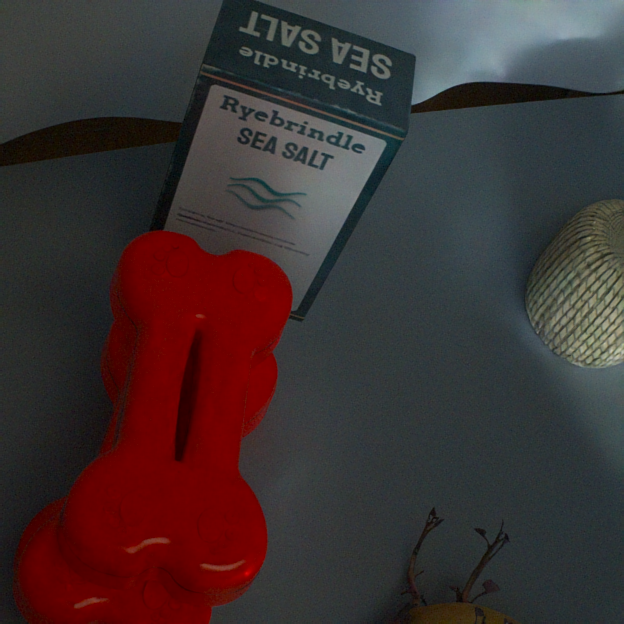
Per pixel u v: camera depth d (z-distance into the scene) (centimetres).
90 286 48.4
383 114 40.1
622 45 66.2
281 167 42.5
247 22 40.8
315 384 49.2
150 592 35.7
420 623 40.6
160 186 53.1
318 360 50.0
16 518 41.0
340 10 55.1
